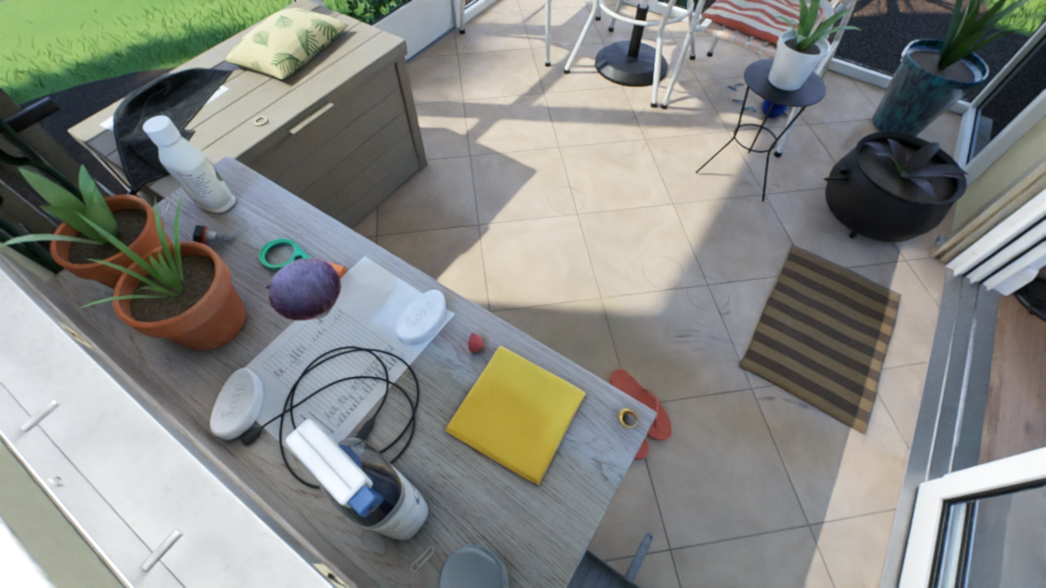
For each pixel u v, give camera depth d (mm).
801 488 1328
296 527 492
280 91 1407
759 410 1451
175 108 1360
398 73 1627
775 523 1279
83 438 327
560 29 2624
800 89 1599
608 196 1936
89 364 358
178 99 1383
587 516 566
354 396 647
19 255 1063
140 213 703
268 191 856
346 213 1752
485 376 655
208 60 1497
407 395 642
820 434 1411
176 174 754
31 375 353
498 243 1802
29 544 217
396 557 542
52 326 376
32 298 399
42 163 805
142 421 334
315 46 1479
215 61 1493
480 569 378
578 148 2092
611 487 584
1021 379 1505
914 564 1178
